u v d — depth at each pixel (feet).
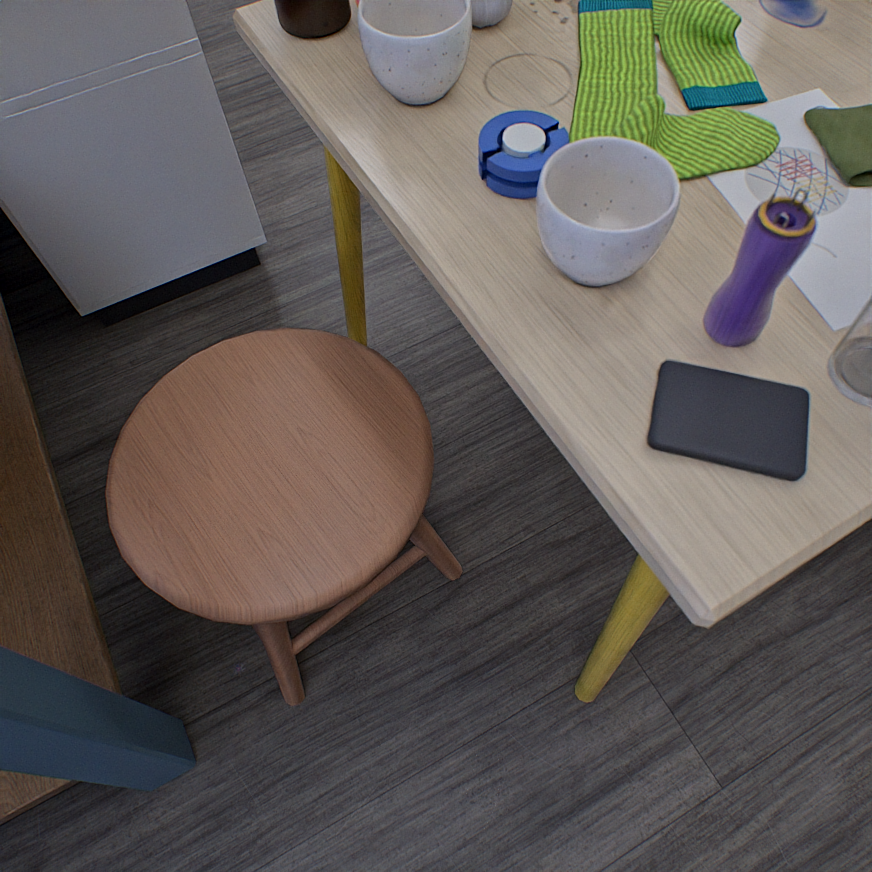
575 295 1.633
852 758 2.698
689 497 1.380
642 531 1.357
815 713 2.779
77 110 2.862
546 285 1.650
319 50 2.117
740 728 2.760
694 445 1.392
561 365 1.539
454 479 3.317
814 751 2.713
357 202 2.800
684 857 2.556
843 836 2.574
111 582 3.118
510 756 2.733
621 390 1.504
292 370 2.453
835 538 1.347
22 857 2.613
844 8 2.148
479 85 2.016
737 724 2.767
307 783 2.707
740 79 1.964
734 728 2.760
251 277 3.962
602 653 2.346
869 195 1.757
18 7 2.501
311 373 2.445
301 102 2.023
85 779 2.218
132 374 3.661
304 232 4.119
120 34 2.725
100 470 3.392
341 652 2.943
